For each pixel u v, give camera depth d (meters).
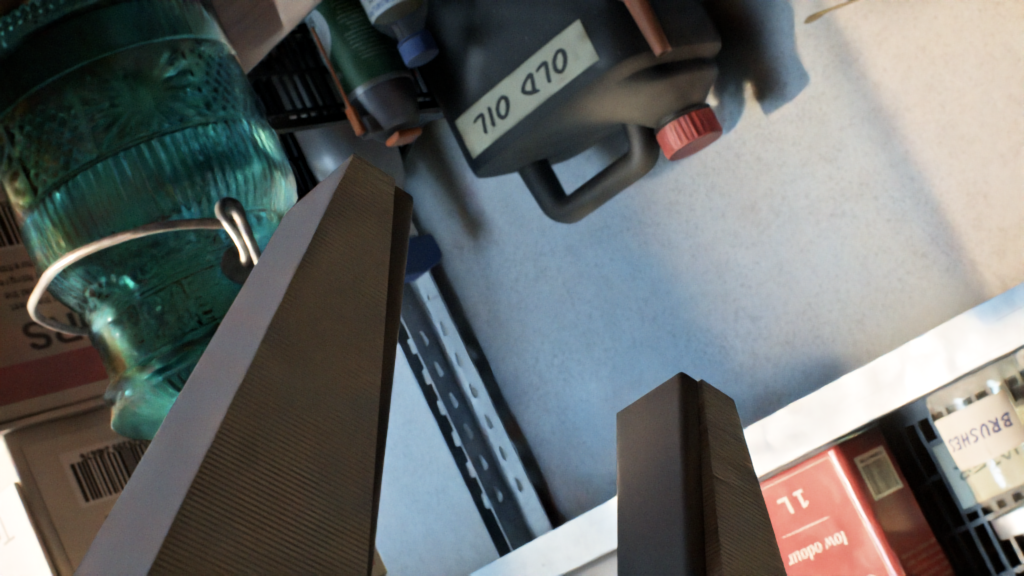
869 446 1.200
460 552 1.998
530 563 1.374
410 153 1.937
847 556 1.189
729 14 1.633
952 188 1.516
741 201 1.661
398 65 1.571
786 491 1.214
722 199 1.675
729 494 0.125
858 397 1.151
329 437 0.098
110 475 0.679
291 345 0.100
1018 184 1.475
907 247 1.555
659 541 0.122
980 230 1.506
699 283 1.711
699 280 1.710
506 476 1.899
